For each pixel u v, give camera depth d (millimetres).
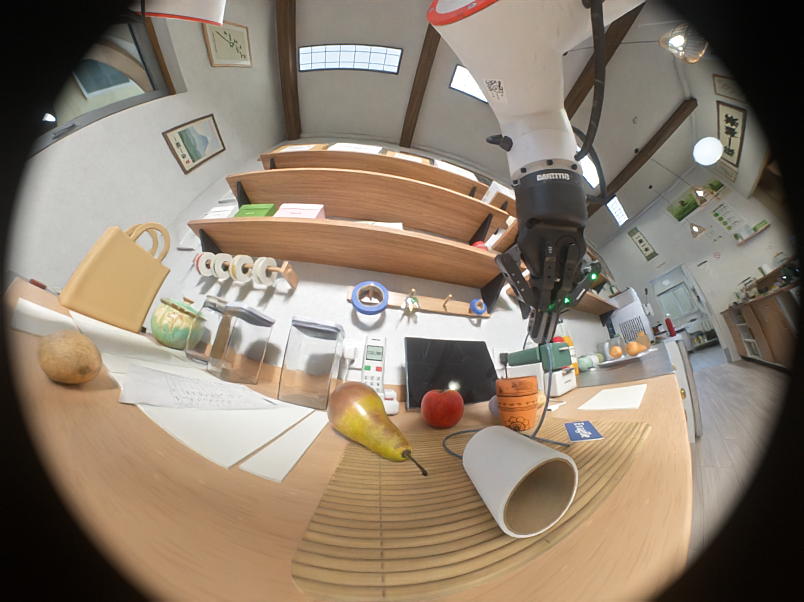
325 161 649
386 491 58
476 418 216
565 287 109
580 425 83
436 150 1653
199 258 316
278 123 1062
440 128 1408
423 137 1545
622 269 1830
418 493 56
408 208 646
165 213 378
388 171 725
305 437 111
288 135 1265
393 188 561
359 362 426
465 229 721
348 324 481
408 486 63
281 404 186
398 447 96
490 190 952
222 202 607
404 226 739
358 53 563
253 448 63
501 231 973
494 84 52
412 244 455
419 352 360
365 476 71
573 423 94
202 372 161
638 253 1395
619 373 201
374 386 317
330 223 393
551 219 94
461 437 143
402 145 1566
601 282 911
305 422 149
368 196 595
